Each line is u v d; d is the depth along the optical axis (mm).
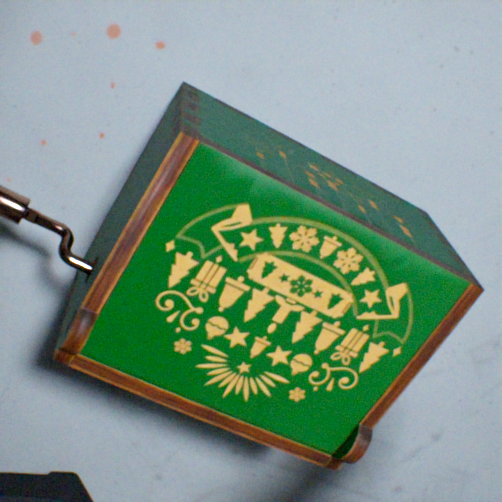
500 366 193
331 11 150
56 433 192
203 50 152
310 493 208
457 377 194
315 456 151
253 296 133
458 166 167
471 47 155
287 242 129
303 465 203
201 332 136
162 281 130
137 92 155
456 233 175
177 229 126
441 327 139
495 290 183
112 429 193
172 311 133
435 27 153
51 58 150
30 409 188
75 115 156
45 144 158
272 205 126
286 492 207
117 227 136
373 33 153
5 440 192
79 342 130
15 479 193
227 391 142
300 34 152
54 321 177
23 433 192
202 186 123
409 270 133
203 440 196
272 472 203
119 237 126
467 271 142
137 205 124
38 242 168
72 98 154
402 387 145
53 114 155
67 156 159
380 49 154
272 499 208
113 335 135
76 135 158
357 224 128
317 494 209
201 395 142
